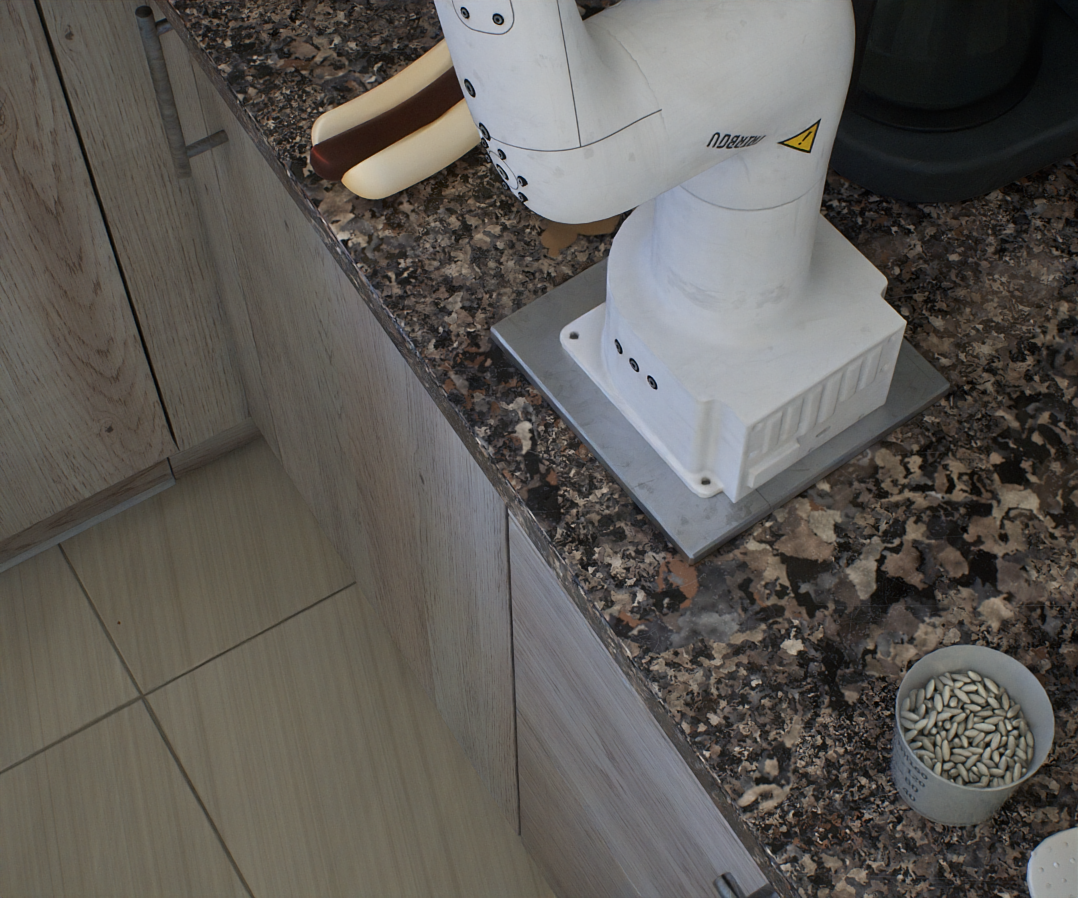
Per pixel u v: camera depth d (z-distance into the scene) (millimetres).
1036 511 1011
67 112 1500
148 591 2018
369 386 1401
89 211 1596
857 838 919
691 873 1227
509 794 1655
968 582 990
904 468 1026
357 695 1953
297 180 1134
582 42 757
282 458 1896
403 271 1098
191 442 1927
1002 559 997
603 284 1078
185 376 1839
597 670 1201
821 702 956
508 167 799
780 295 950
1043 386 1052
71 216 1589
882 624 978
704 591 989
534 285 1091
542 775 1496
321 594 2014
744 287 934
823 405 981
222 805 1893
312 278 1402
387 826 1880
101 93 1504
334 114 1099
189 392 1862
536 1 732
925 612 981
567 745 1371
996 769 894
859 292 981
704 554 994
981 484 1020
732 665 967
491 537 1285
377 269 1099
